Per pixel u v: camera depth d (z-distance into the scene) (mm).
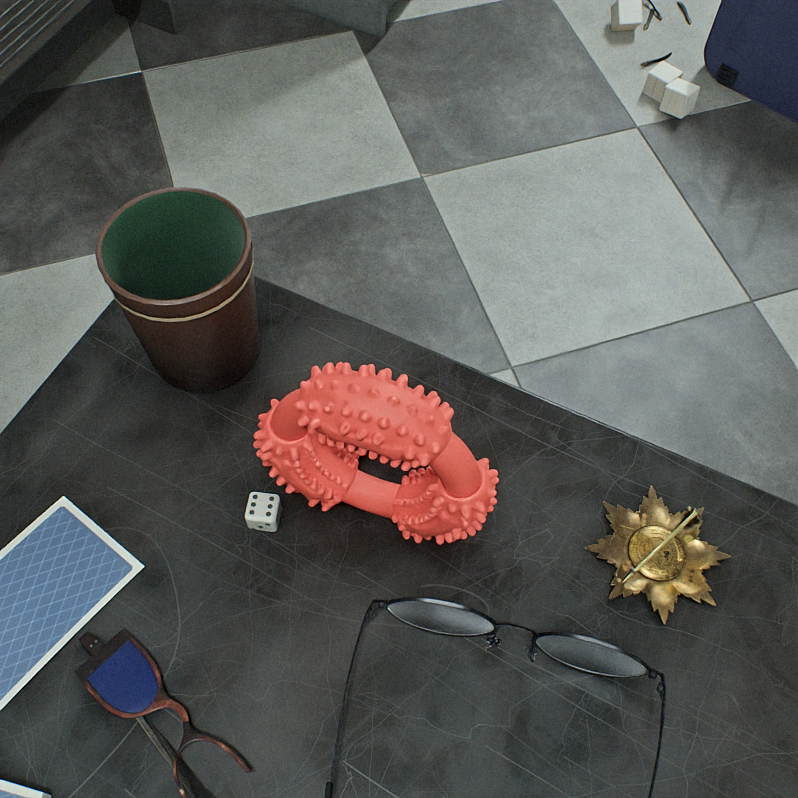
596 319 1451
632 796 393
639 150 1653
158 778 393
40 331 1421
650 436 1341
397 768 397
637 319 1453
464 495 399
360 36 1807
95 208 1557
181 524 455
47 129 1655
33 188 1579
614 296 1476
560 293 1478
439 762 399
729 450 1331
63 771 394
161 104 1695
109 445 478
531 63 1773
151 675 411
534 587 441
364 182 1599
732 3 1623
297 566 445
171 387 497
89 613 429
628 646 427
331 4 1795
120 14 1826
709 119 1698
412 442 367
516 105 1709
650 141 1665
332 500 445
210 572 442
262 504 444
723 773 398
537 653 404
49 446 477
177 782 384
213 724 405
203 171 1607
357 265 1501
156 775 394
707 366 1408
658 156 1645
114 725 404
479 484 400
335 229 1541
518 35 1816
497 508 463
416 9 1854
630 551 449
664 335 1437
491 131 1672
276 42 1793
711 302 1473
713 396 1379
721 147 1660
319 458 430
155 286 490
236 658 421
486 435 485
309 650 423
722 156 1648
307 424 380
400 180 1603
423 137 1661
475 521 412
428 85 1735
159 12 1768
